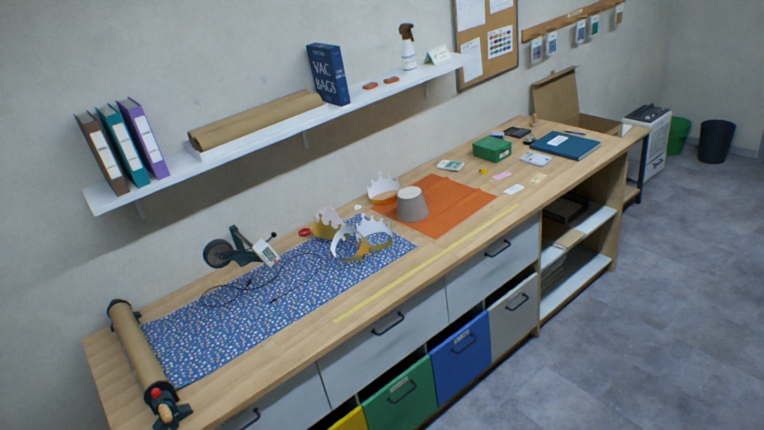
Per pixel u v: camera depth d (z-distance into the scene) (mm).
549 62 3171
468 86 2764
